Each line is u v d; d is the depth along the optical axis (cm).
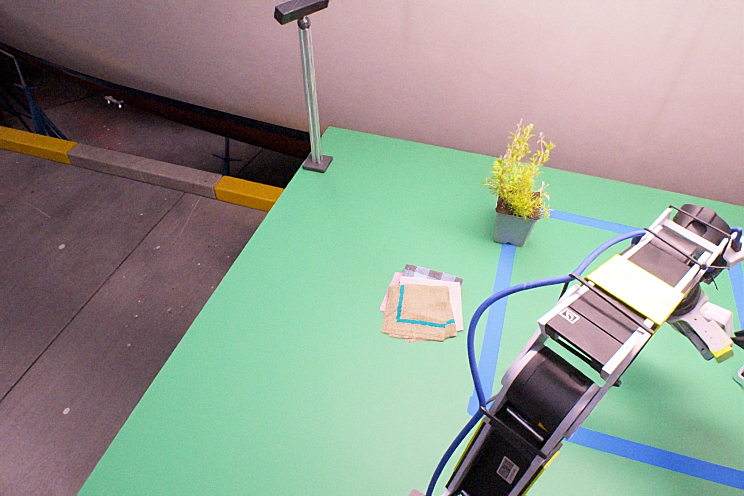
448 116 175.0
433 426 77.9
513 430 40.6
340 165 124.5
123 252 228.3
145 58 213.1
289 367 85.2
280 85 193.1
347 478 72.4
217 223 241.6
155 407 80.0
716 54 126.0
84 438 167.3
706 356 61.9
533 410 38.8
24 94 640.8
